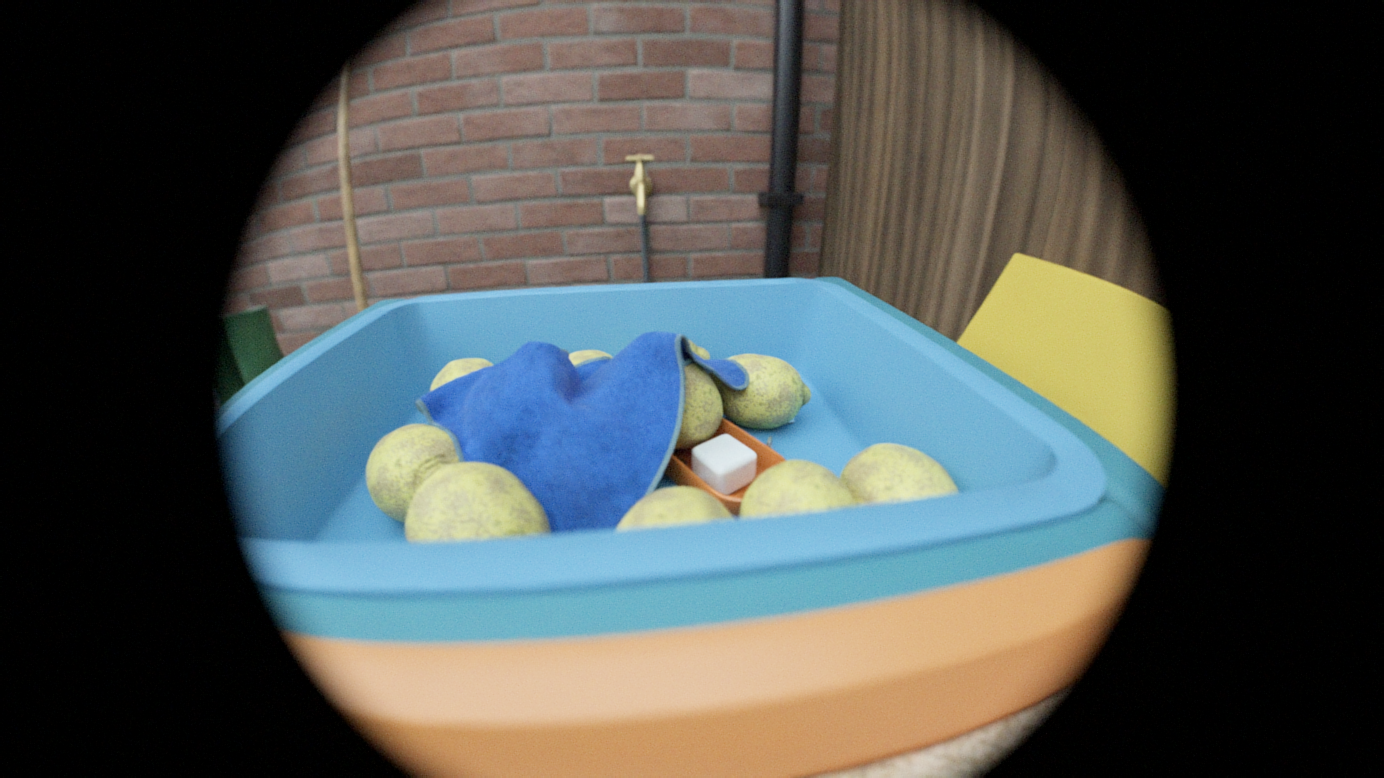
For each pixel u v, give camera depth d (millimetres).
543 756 97
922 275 752
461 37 841
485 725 87
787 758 116
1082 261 433
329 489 295
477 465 240
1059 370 416
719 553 134
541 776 105
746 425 397
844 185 1010
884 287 883
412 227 1030
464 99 910
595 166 1026
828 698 97
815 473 231
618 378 307
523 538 140
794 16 840
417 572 125
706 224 1126
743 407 376
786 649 105
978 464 232
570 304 440
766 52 941
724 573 130
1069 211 437
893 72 752
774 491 225
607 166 1030
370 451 353
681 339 307
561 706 92
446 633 111
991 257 577
